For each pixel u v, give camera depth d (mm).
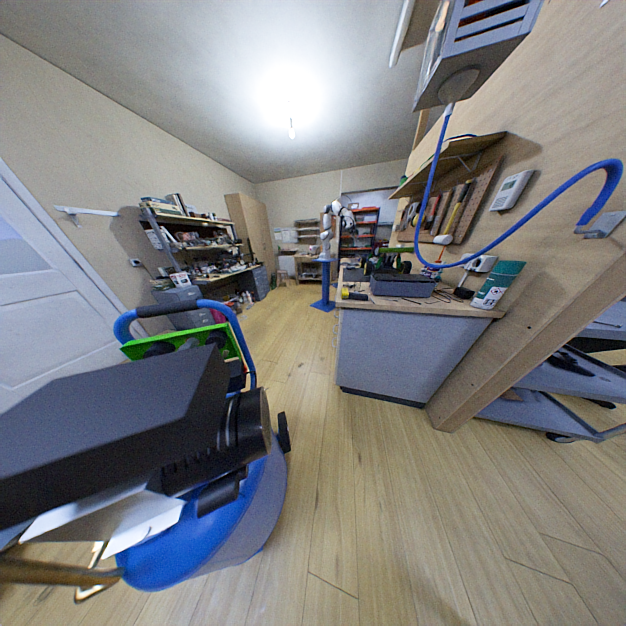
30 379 1060
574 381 642
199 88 1247
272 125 1688
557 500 621
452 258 832
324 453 796
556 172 439
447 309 580
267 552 548
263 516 403
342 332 803
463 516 598
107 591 498
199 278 1843
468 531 567
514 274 480
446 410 784
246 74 1161
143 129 1516
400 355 784
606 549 522
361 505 635
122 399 180
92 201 1249
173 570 239
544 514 592
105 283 1356
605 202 328
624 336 455
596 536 545
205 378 216
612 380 637
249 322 2145
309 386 1165
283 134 1841
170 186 1789
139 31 898
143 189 1555
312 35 956
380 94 1380
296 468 748
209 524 269
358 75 1208
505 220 570
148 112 1443
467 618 439
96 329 1330
